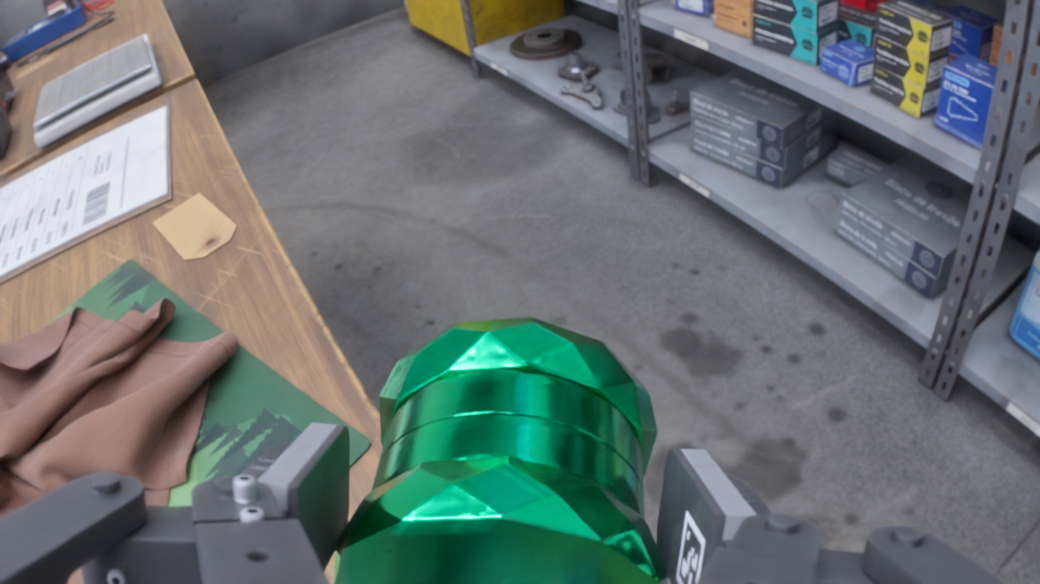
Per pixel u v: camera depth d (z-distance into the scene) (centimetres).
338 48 322.0
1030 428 115.3
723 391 146.5
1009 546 108.3
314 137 254.7
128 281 45.2
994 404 131.9
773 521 9.6
